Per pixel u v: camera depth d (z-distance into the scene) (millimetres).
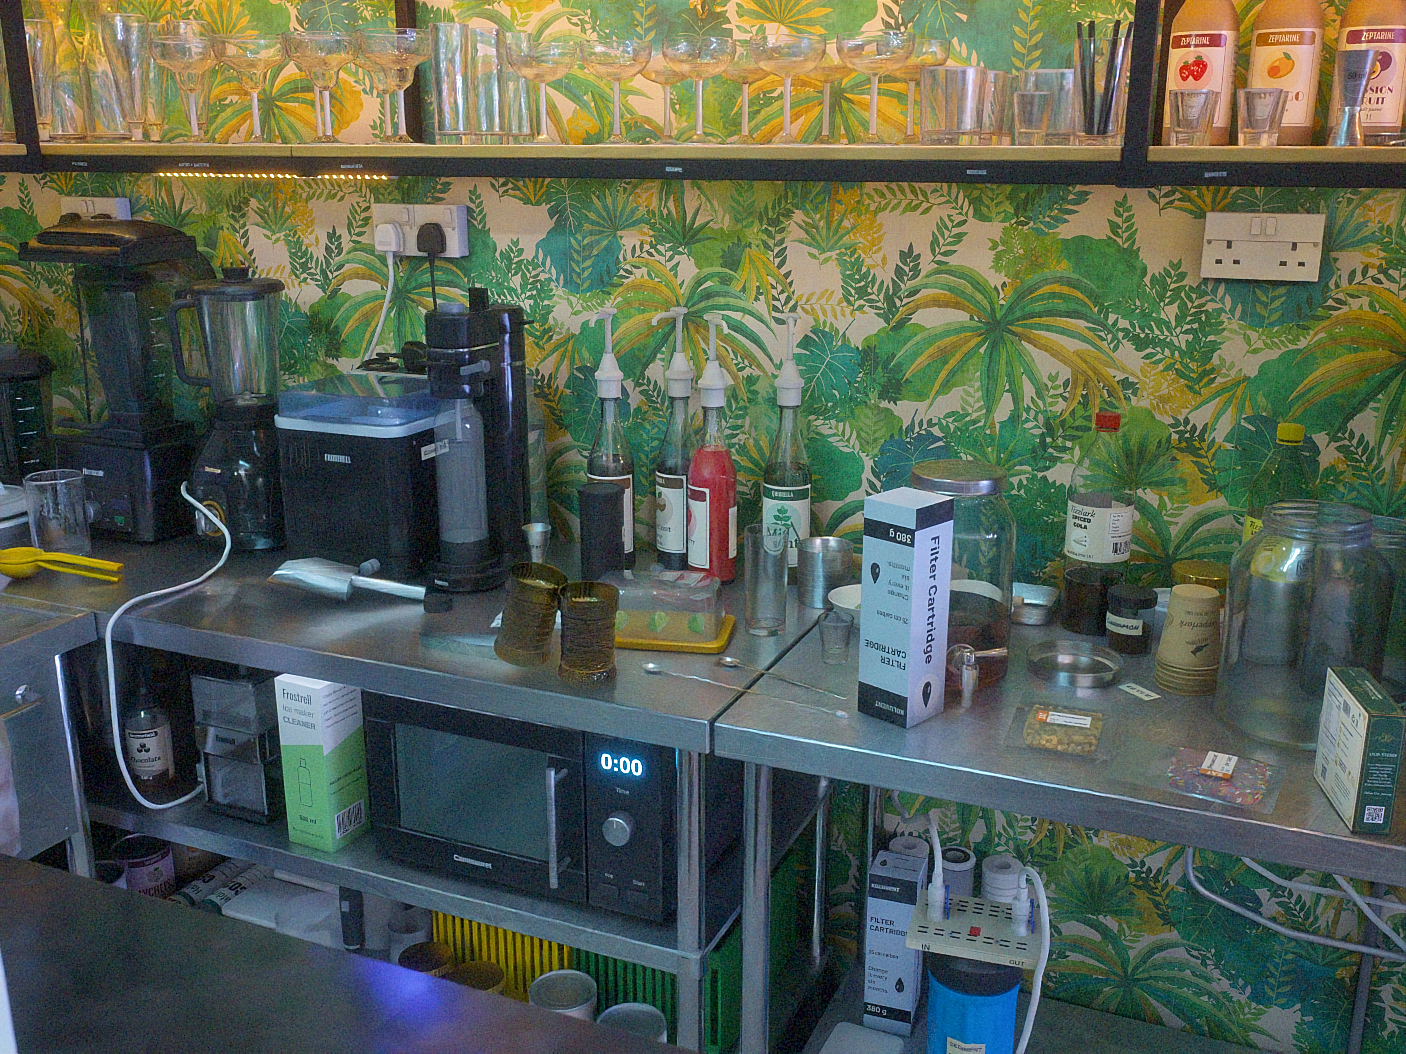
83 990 499
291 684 1926
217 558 2239
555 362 2286
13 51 2128
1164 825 1414
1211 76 1649
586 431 2295
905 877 2010
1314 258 1752
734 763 1955
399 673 1783
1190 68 1655
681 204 2123
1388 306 1761
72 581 2119
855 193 2007
